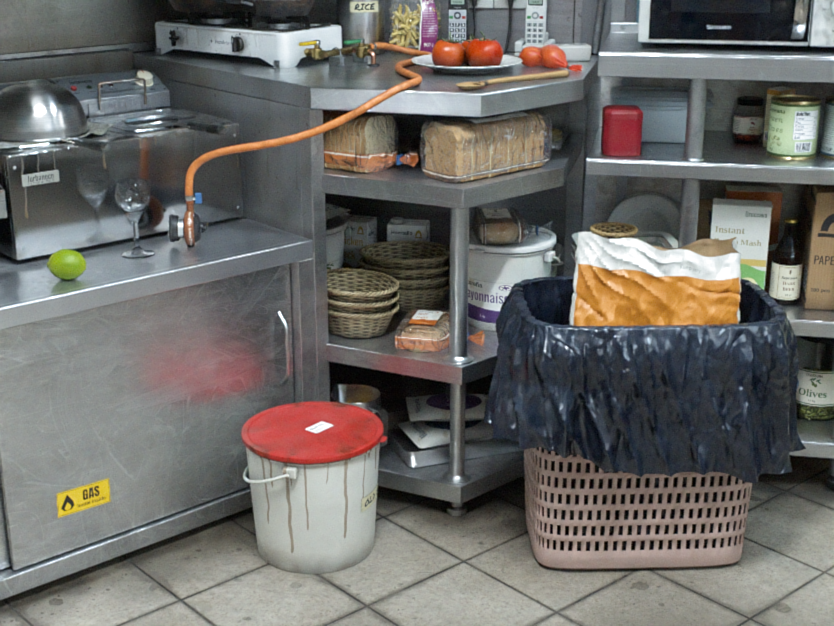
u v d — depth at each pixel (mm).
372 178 2540
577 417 2310
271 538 2476
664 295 2371
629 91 2923
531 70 2722
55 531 2403
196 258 2480
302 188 2601
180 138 2599
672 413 2312
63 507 2401
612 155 2687
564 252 3114
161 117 2754
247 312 2579
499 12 2996
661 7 2601
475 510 2726
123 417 2442
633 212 3064
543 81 2567
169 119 2716
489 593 2405
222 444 2619
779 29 2568
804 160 2648
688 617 2325
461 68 2615
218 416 2594
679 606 2360
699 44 2715
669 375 2278
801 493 2798
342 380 3230
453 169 2481
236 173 2711
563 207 3114
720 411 2304
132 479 2491
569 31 2977
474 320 2794
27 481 2337
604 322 2390
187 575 2471
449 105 2438
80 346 2342
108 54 2963
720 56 2551
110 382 2404
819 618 2321
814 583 2437
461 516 2700
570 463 2395
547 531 2451
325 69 2744
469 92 2432
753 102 2799
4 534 2354
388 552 2554
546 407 2312
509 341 2356
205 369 2544
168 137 2580
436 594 2402
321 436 2470
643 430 2321
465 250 2519
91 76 2794
